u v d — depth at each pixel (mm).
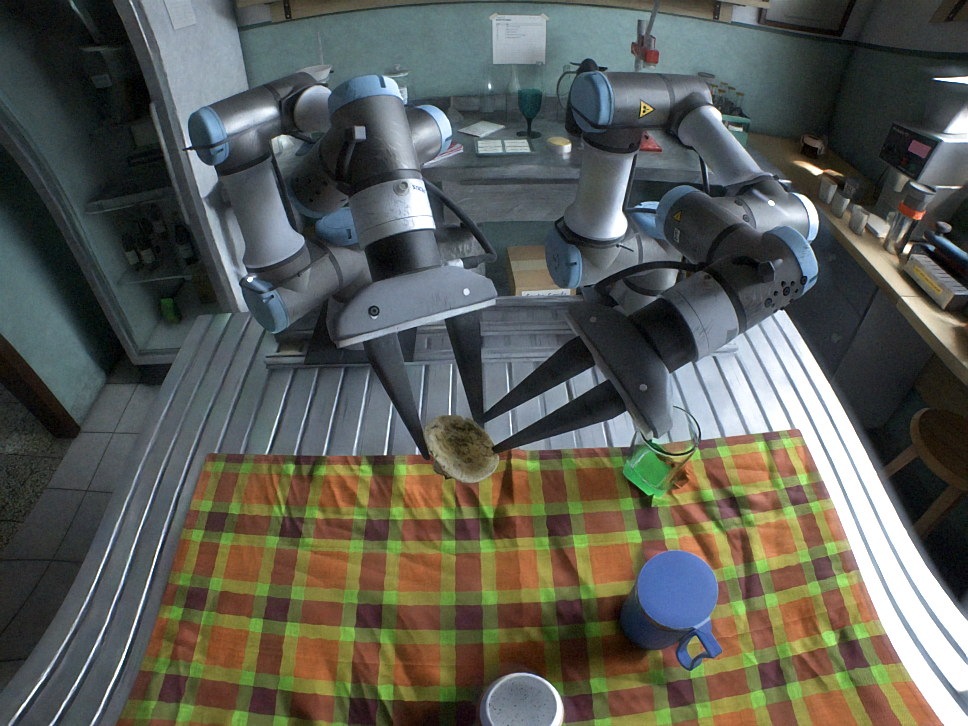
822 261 1445
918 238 1262
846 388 1490
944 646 458
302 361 813
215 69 1408
